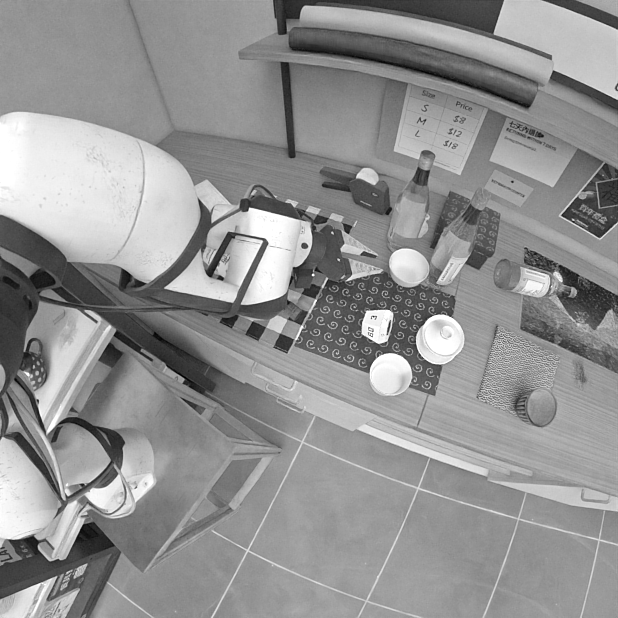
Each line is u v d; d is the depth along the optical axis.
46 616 0.689
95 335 0.703
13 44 0.430
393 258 0.719
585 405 0.569
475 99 0.444
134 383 0.664
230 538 1.163
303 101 0.807
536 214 0.748
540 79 0.374
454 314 0.695
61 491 0.286
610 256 0.694
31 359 0.612
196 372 1.267
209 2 0.591
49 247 0.147
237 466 1.331
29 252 0.131
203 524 0.826
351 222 0.827
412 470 1.304
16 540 0.664
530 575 0.986
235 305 0.370
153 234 0.214
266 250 0.407
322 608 1.000
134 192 0.183
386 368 0.632
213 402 1.282
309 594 1.035
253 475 1.193
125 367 0.682
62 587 0.767
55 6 0.462
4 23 0.387
